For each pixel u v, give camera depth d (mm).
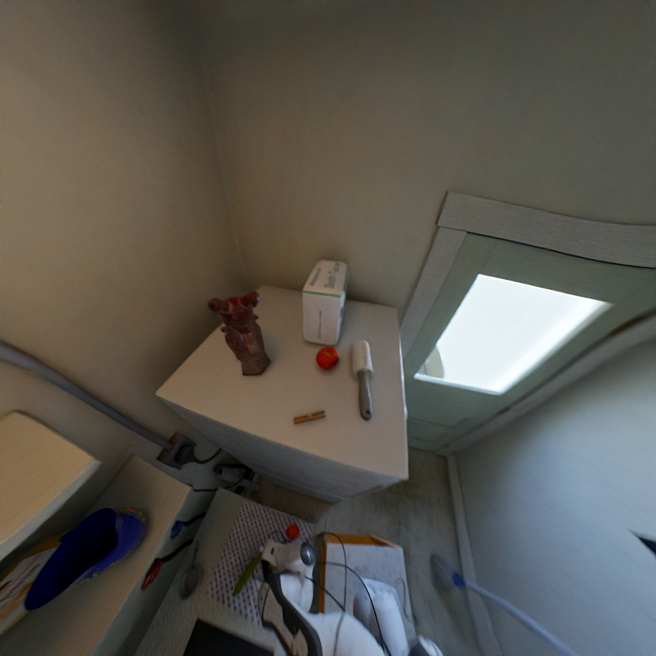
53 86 243
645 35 290
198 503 810
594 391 711
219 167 601
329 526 1331
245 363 451
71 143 261
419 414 1388
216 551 667
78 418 341
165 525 367
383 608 467
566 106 334
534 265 559
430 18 309
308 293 448
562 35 296
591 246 455
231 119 504
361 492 571
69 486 195
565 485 730
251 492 1459
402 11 312
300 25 349
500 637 841
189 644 502
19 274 241
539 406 966
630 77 308
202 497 839
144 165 377
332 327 503
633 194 386
